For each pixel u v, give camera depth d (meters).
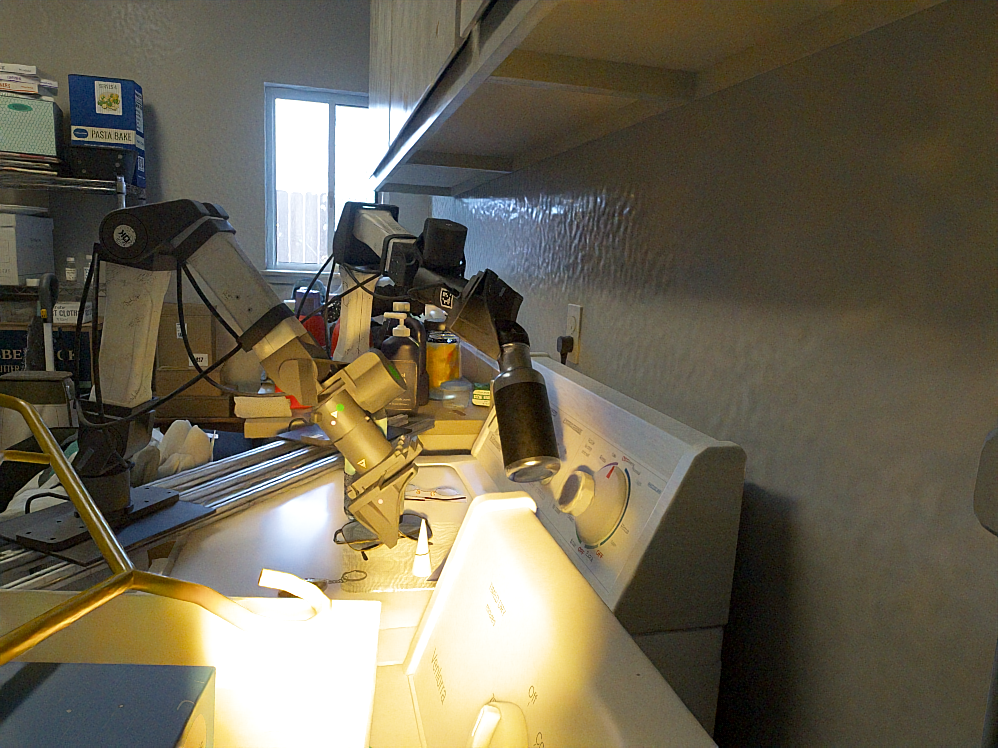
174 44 2.906
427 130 1.240
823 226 0.683
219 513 0.991
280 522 0.992
